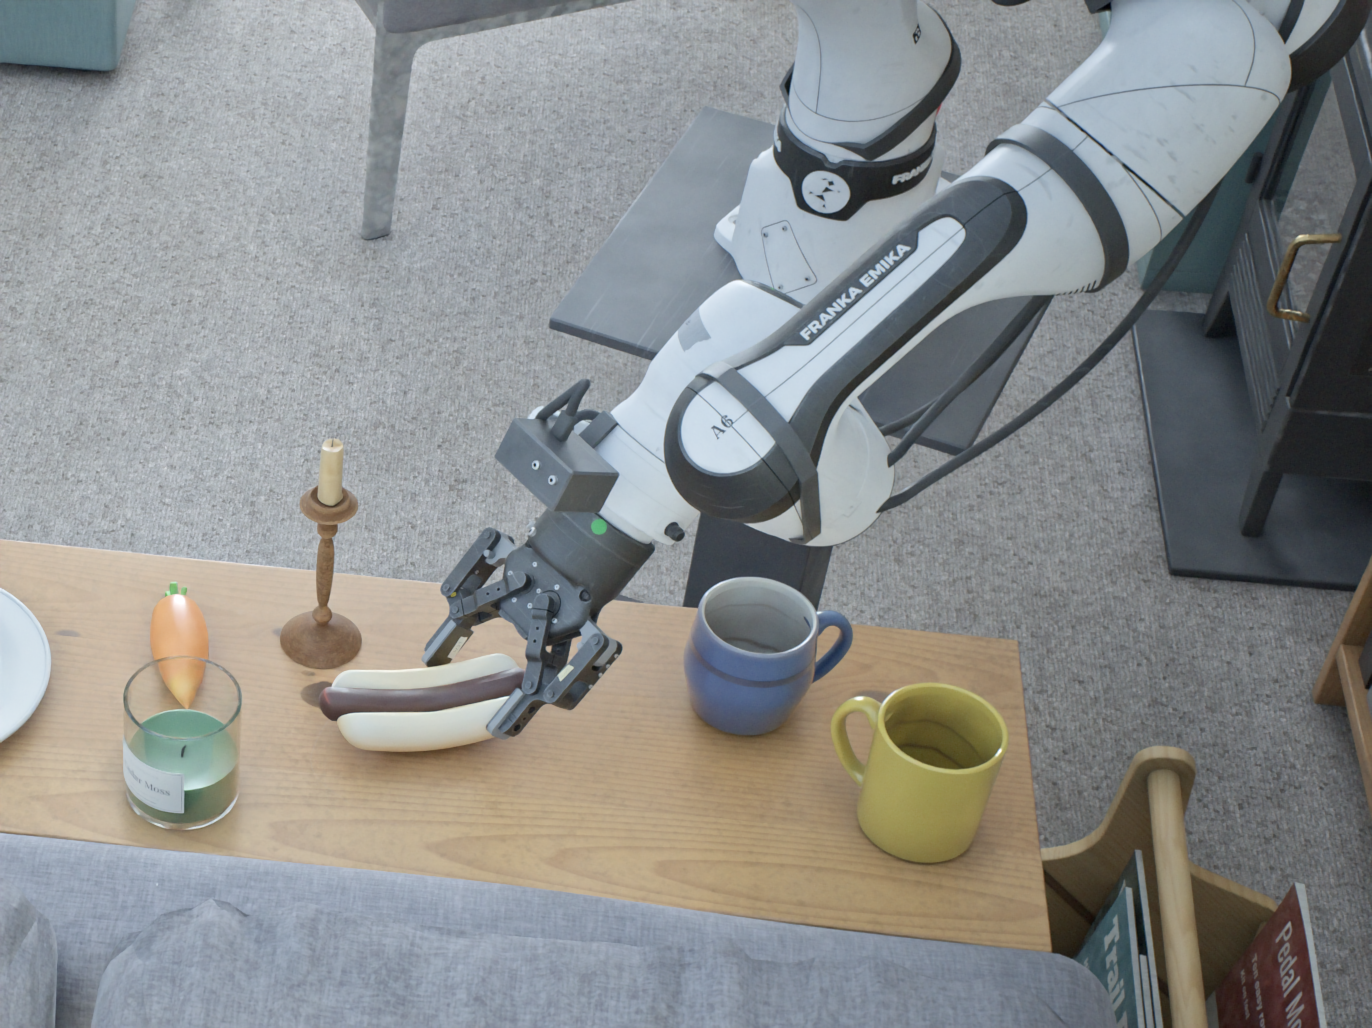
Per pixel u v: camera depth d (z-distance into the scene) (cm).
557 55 369.5
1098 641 290.4
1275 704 283.8
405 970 161.6
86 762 192.6
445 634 193.1
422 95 363.3
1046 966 171.8
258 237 341.7
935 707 185.5
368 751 193.2
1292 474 293.8
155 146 355.6
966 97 361.2
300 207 346.0
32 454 312.9
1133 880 225.2
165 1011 160.8
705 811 189.0
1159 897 214.4
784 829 187.8
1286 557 297.5
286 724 195.1
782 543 241.5
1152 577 297.2
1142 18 168.4
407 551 300.9
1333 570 296.0
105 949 173.5
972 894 183.8
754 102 361.1
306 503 191.2
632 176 349.9
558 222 343.3
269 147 355.3
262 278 335.8
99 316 330.7
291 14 377.3
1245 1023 227.1
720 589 192.3
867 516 178.7
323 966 161.5
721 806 189.3
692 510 184.4
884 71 207.4
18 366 324.1
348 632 200.3
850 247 218.6
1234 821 272.7
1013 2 196.0
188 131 357.9
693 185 235.1
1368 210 270.6
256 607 203.5
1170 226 169.9
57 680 198.3
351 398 319.5
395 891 175.9
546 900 175.5
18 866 178.1
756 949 172.8
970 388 215.7
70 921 174.8
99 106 362.1
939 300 166.7
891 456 178.5
